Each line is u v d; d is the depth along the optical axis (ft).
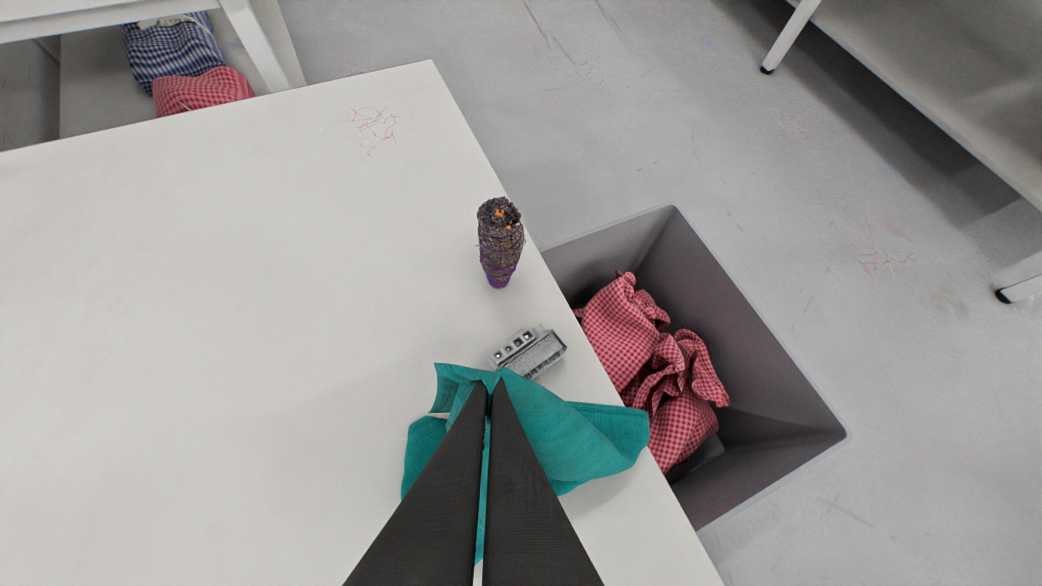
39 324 1.301
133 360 1.273
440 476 0.351
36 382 1.224
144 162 1.615
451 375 0.543
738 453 3.380
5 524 1.064
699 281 3.214
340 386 1.283
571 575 0.276
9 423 1.170
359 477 1.173
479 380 0.505
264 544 1.085
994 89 5.041
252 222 1.527
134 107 3.947
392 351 1.345
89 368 1.253
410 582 0.263
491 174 1.716
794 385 2.711
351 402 1.264
